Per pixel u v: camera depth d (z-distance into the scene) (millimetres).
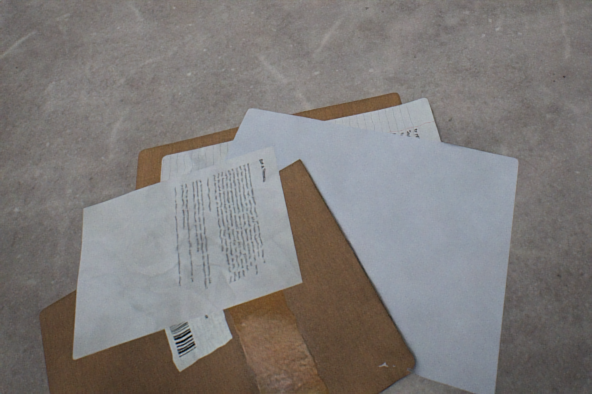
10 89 747
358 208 565
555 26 686
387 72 677
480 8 722
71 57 770
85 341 518
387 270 522
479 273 511
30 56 783
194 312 517
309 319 501
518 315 487
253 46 735
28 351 526
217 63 725
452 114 626
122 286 545
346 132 624
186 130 664
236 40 746
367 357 478
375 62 689
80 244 589
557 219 535
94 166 649
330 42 721
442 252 525
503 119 613
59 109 713
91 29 801
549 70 646
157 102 697
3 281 574
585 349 464
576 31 676
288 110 661
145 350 504
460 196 560
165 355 499
